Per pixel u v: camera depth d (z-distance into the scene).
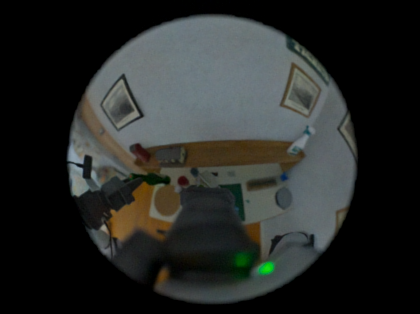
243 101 0.273
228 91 0.241
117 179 0.111
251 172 0.669
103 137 0.378
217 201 0.082
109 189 0.074
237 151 0.467
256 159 0.424
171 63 0.126
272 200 0.500
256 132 0.416
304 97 0.151
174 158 0.395
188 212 0.062
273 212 0.441
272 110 0.284
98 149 0.397
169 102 0.265
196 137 0.457
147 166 0.445
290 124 0.325
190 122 0.367
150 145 0.490
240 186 0.604
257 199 0.528
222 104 0.292
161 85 0.193
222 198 0.122
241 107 0.298
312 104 0.151
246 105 0.287
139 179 0.168
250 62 0.126
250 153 0.452
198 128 0.402
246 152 0.458
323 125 0.158
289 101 0.211
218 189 0.158
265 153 0.445
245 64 0.138
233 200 0.146
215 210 0.062
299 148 0.339
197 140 0.478
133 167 1.088
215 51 0.105
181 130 0.406
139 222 0.953
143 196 1.325
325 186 0.157
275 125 0.356
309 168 0.336
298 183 0.444
